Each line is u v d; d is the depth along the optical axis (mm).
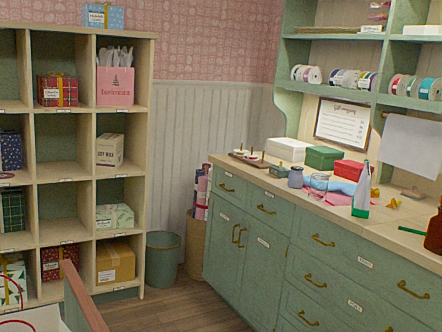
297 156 2422
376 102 1915
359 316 1645
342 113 2369
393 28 1820
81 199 2501
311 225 1831
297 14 2420
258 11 2771
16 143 2206
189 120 2790
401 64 1912
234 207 2333
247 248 2270
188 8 2551
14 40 2173
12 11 2140
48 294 2418
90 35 2045
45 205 2519
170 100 2683
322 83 2352
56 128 2408
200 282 2878
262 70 2929
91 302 949
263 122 3017
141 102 2335
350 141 2338
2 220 2302
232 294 2433
